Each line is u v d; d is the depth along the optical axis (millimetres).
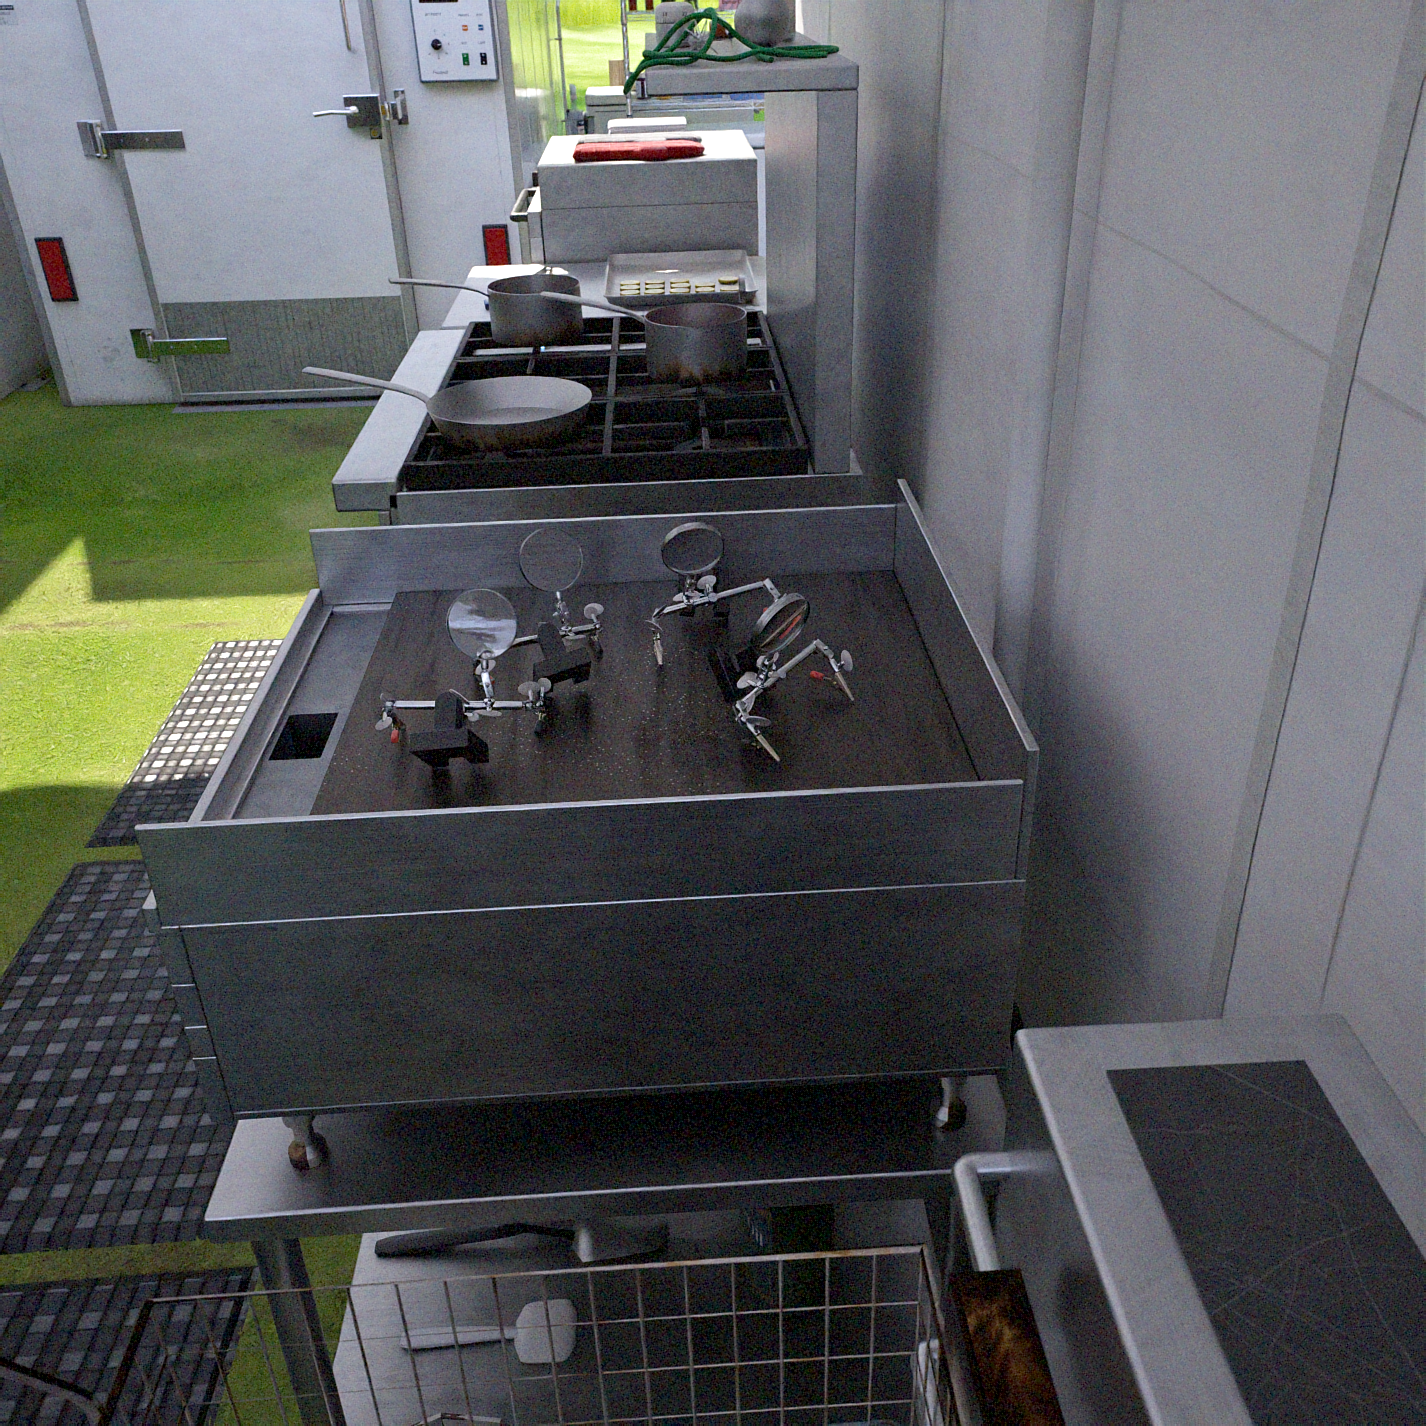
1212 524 972
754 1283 1562
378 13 4883
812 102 1827
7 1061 2217
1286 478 849
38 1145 2057
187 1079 2166
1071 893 1373
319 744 1393
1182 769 1051
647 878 1067
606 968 1111
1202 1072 537
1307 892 837
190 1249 1892
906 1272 1613
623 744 1266
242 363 5381
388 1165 1240
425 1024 1130
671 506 2041
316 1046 1136
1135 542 1135
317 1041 1133
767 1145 1247
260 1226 1203
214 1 4765
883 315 2342
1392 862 742
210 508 4455
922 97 1924
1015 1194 577
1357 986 787
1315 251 798
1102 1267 463
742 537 1575
